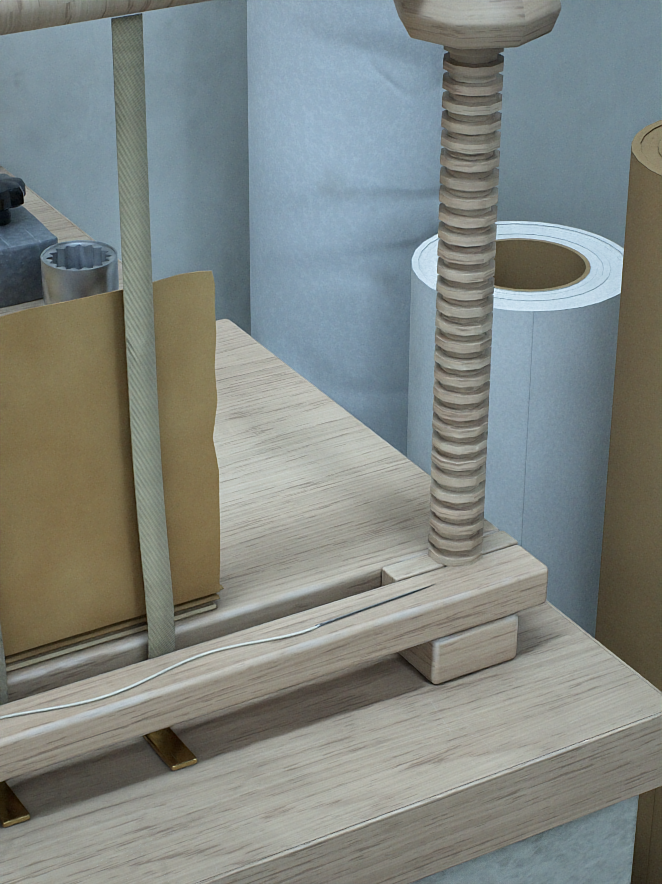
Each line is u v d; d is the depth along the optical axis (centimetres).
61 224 141.5
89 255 127.5
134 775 89.9
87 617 89.1
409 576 95.6
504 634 96.5
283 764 90.7
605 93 176.7
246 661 89.6
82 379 84.2
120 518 87.9
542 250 139.8
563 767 92.1
